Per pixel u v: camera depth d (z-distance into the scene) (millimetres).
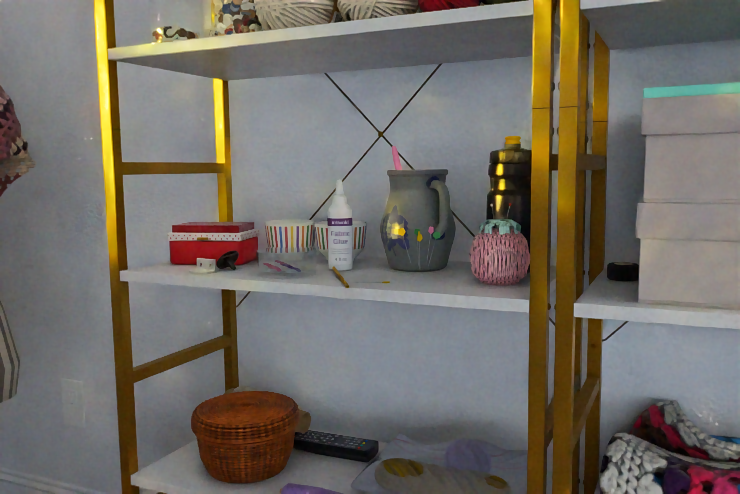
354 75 1245
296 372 1368
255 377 1413
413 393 1262
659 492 825
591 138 1019
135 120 1477
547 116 766
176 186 1448
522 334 1162
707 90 728
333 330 1321
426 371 1246
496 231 894
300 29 889
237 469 1057
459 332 1211
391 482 1025
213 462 1066
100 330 1590
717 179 726
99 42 1037
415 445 1272
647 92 754
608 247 1087
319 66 1128
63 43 1543
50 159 1600
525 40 918
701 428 1057
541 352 797
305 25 948
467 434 1225
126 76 1475
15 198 1666
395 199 1026
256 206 1367
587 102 1019
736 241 724
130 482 1110
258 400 1143
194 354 1244
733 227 719
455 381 1224
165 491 1079
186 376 1493
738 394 1030
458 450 1054
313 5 931
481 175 1163
